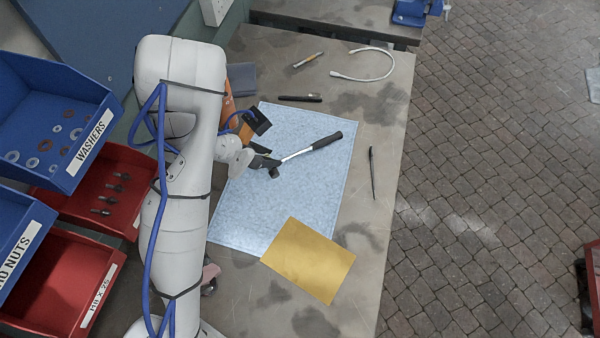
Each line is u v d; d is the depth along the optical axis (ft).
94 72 2.167
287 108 3.763
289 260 2.953
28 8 1.653
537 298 5.578
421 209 6.361
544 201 6.428
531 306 5.521
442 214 6.311
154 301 2.809
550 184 6.595
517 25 8.846
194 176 1.448
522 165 6.804
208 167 1.495
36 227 1.352
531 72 8.035
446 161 6.865
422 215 6.304
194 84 1.336
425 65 8.150
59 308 1.888
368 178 3.353
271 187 3.296
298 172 3.374
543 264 5.853
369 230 3.097
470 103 7.581
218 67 1.370
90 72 2.135
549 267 5.822
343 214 3.173
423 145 7.046
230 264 2.955
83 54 2.049
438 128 7.259
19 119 1.687
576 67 8.117
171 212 1.443
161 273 1.502
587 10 9.158
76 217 1.890
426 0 4.111
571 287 5.657
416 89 7.785
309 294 2.832
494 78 7.941
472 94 7.707
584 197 6.456
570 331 5.330
